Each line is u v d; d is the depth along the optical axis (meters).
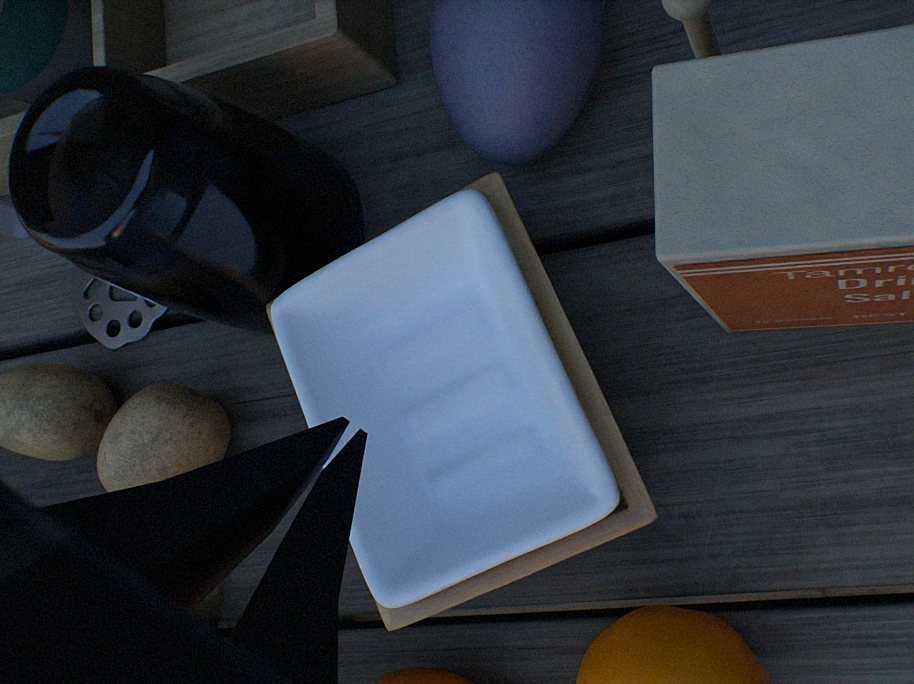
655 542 0.321
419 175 0.370
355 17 0.348
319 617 0.122
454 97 0.317
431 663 0.347
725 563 0.312
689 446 0.320
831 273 0.220
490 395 0.322
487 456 0.320
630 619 0.289
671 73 0.213
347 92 0.379
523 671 0.334
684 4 0.225
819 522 0.302
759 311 0.271
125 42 0.390
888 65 0.195
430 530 0.325
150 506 0.122
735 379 0.317
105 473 0.356
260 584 0.131
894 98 0.194
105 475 0.357
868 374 0.301
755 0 0.328
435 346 0.332
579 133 0.347
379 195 0.376
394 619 0.315
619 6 0.347
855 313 0.274
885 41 0.196
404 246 0.318
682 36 0.336
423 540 0.321
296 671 0.114
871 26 0.312
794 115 0.202
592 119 0.346
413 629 0.352
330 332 0.339
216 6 0.407
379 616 0.837
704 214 0.207
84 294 0.427
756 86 0.205
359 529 0.309
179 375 0.404
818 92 0.200
